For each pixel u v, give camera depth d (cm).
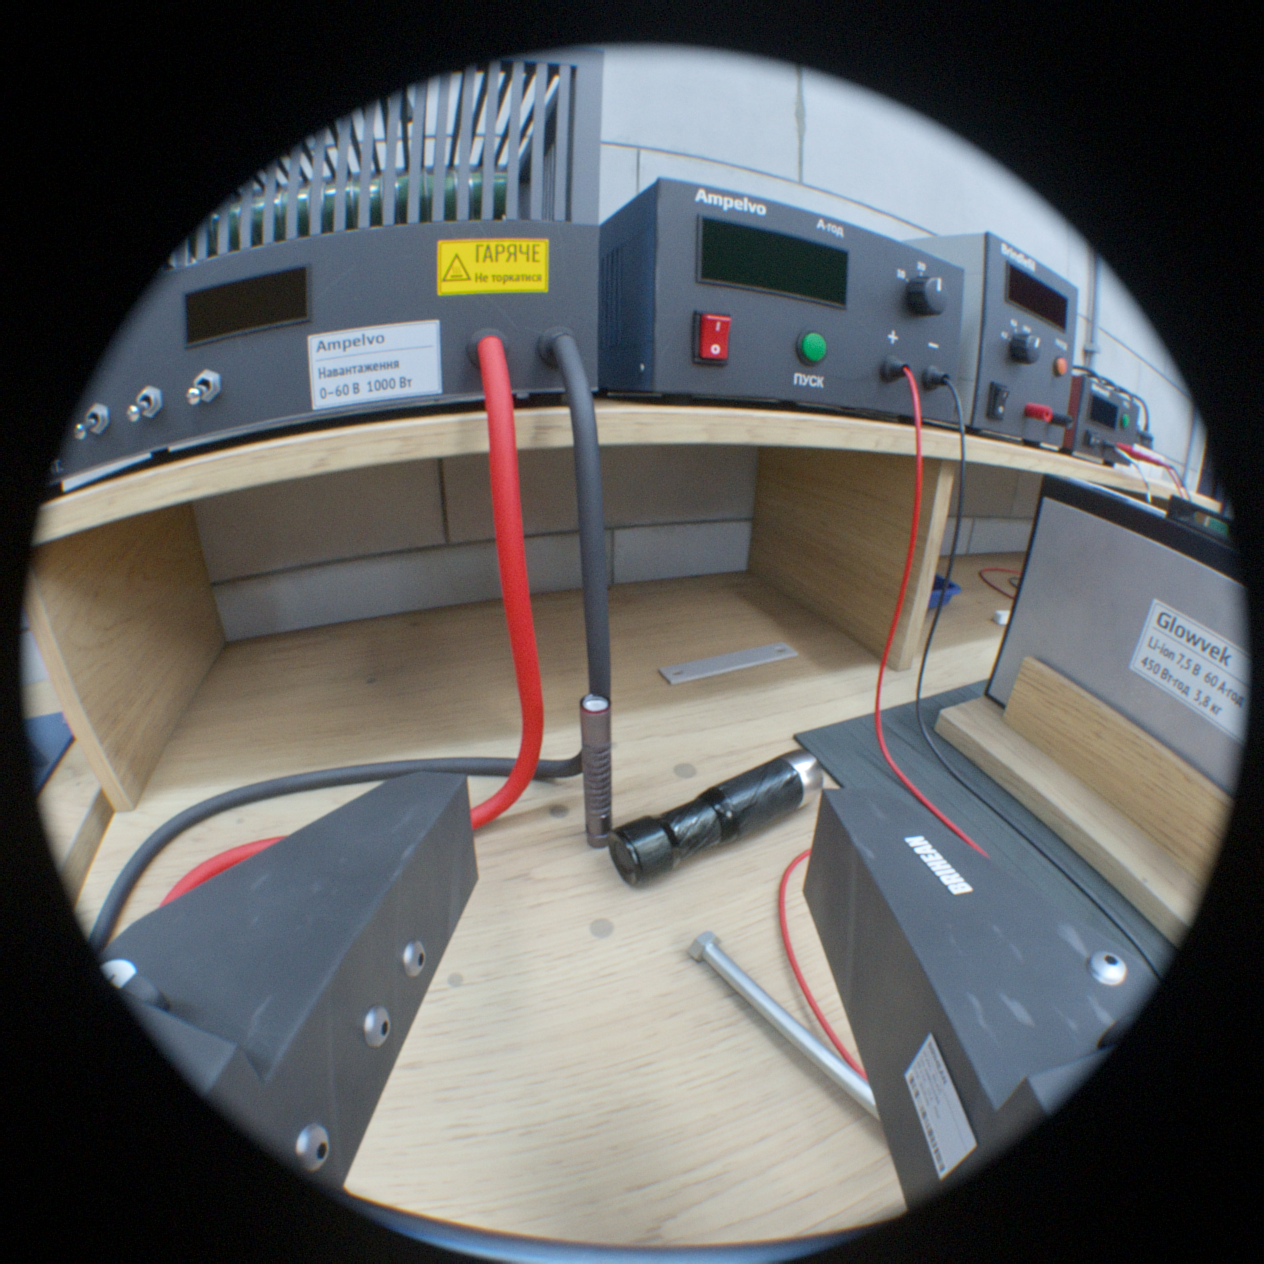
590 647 23.9
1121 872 21.0
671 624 50.4
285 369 19.1
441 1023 18.0
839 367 28.2
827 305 26.1
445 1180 12.3
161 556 33.1
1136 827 22.9
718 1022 18.7
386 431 21.0
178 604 35.9
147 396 16.6
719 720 37.2
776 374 27.3
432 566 51.7
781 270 24.2
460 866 9.7
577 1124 14.8
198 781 28.6
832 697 39.9
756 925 22.9
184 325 15.9
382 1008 5.9
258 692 38.3
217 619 44.1
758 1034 18.1
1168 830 20.7
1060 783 27.1
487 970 20.5
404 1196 11.5
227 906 5.7
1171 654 21.3
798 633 49.4
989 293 28.7
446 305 20.4
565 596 55.8
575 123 17.6
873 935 6.9
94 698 22.8
